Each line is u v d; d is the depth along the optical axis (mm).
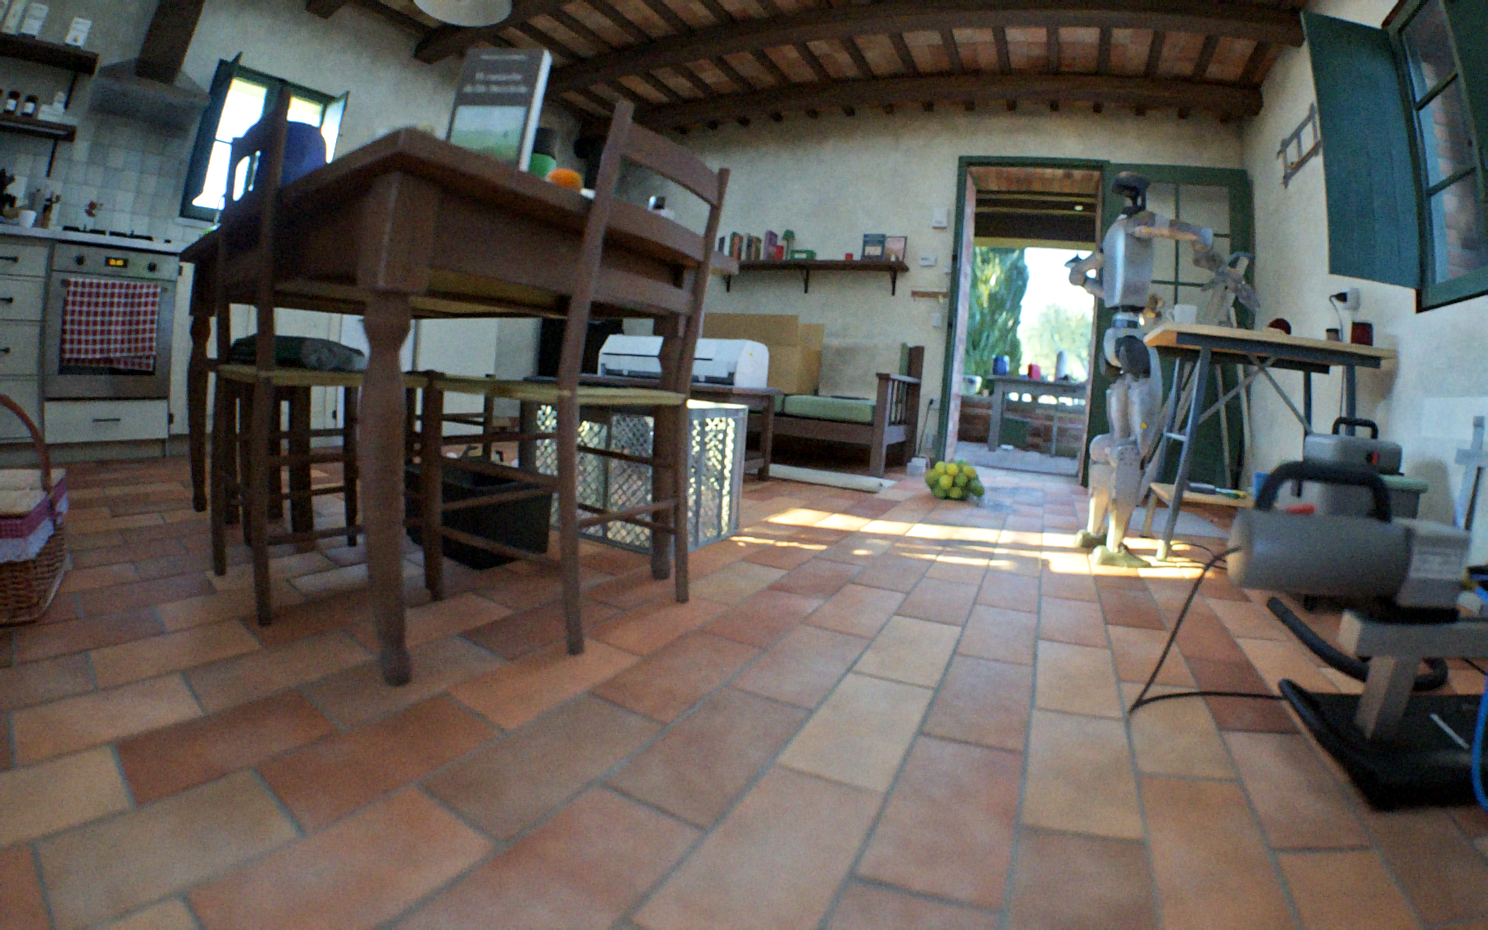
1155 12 2194
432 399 960
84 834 177
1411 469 1385
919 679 953
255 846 309
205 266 1043
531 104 767
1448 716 589
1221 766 659
